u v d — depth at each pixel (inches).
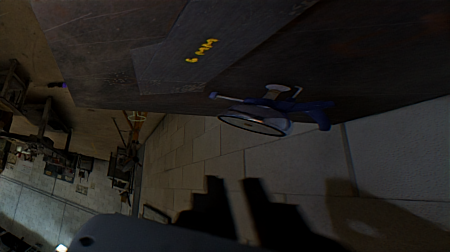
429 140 12.62
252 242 26.28
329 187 17.97
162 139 87.13
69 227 310.04
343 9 7.68
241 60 11.48
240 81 13.20
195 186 46.36
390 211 13.88
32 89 105.32
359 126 16.39
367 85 10.70
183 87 15.16
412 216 12.84
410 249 12.73
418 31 7.68
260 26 8.73
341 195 17.00
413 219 12.78
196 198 3.72
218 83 14.03
